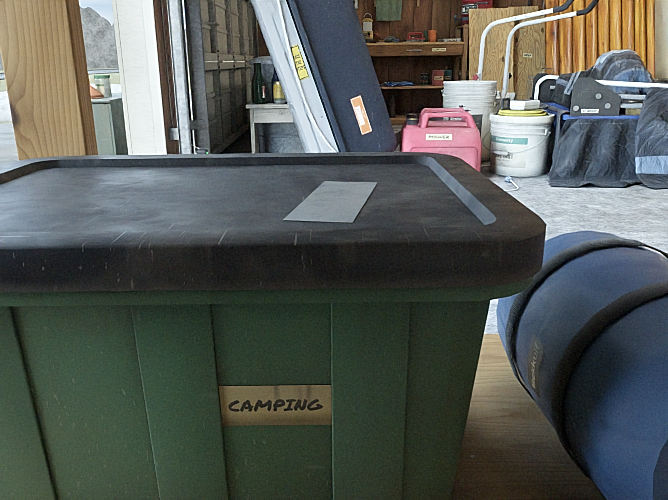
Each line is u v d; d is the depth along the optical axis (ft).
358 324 1.253
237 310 1.248
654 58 16.922
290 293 1.154
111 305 1.243
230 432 1.366
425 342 1.277
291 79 8.962
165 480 1.410
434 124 10.251
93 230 1.308
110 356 1.290
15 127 2.456
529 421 2.060
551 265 1.913
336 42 8.799
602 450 1.400
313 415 1.347
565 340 1.643
